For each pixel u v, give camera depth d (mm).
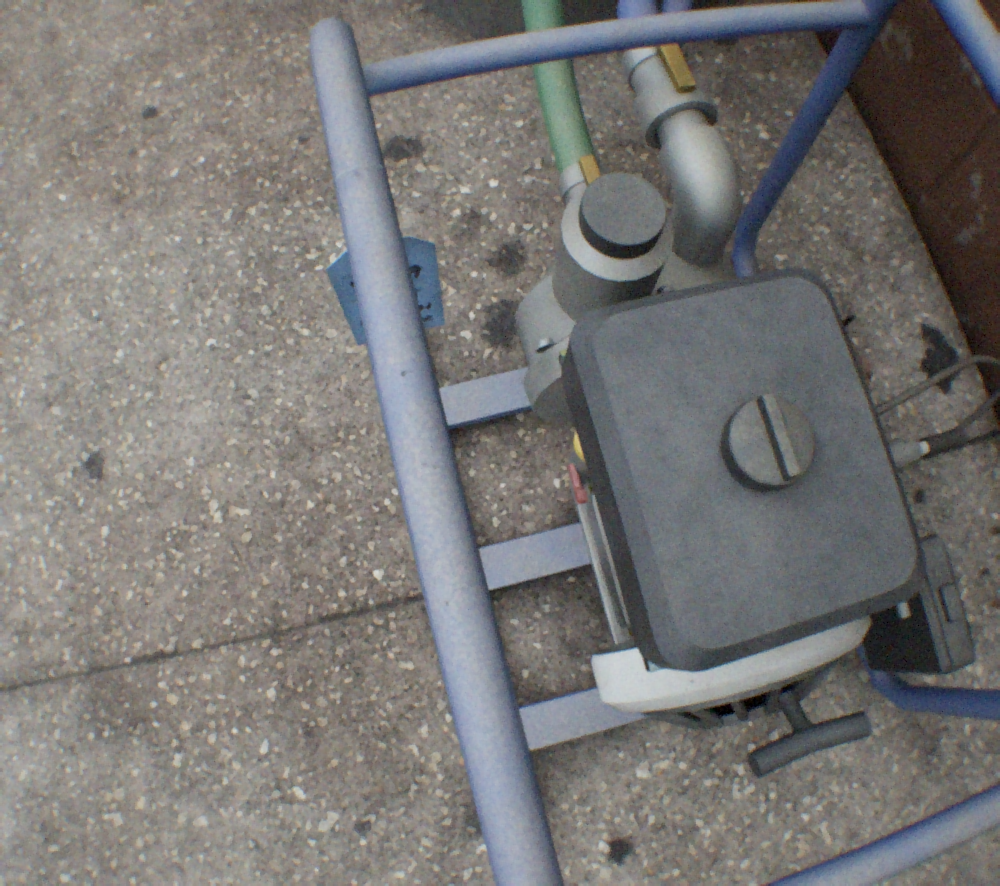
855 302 797
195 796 667
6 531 731
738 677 450
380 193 319
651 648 399
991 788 326
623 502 399
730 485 394
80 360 779
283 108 861
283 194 829
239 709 689
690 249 516
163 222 822
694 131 475
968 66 650
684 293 427
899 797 663
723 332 416
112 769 671
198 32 899
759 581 381
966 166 705
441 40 888
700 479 394
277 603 715
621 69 876
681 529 388
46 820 655
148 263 809
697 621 376
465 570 277
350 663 701
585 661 702
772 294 422
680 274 528
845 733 425
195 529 733
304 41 890
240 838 657
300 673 698
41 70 891
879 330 788
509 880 249
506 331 785
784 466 365
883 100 809
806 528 388
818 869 316
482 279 800
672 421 402
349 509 738
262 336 785
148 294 799
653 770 675
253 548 728
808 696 691
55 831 653
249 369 775
